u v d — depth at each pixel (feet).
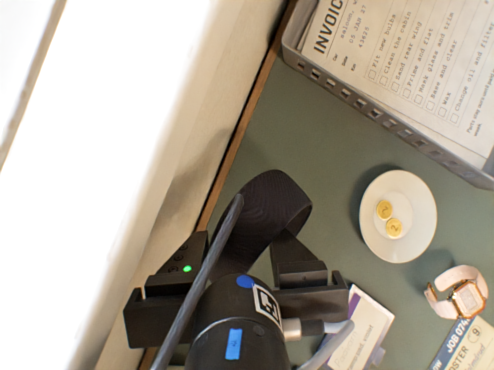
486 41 1.386
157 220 0.998
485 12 1.386
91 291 0.354
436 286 1.450
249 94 1.599
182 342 0.651
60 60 0.355
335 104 1.490
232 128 1.533
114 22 0.350
